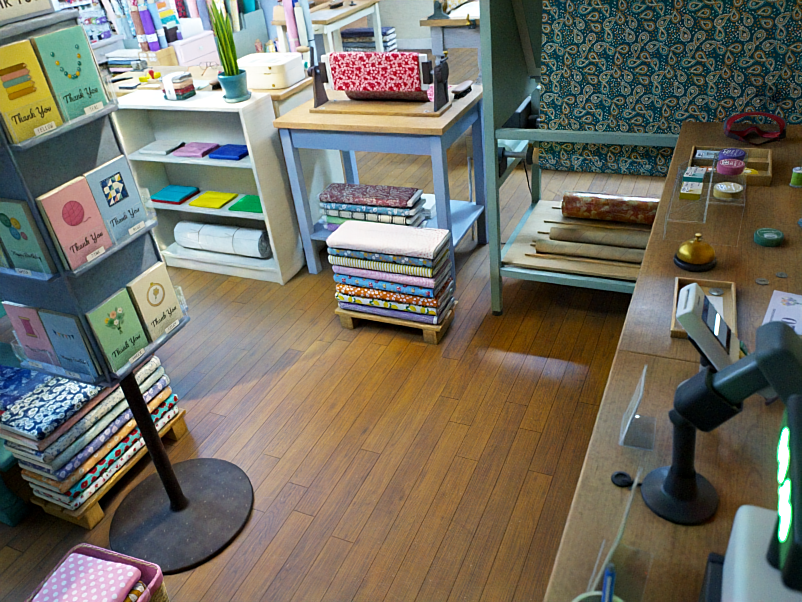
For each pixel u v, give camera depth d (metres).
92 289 1.550
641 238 2.733
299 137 3.005
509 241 2.971
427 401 2.491
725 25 2.075
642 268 1.429
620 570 0.838
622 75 2.265
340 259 2.768
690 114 2.231
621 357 1.187
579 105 2.369
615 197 2.931
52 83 1.371
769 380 0.740
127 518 2.137
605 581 0.698
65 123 1.404
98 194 1.514
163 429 2.383
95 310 1.549
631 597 0.806
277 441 2.396
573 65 2.316
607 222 2.992
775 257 1.410
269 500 2.167
